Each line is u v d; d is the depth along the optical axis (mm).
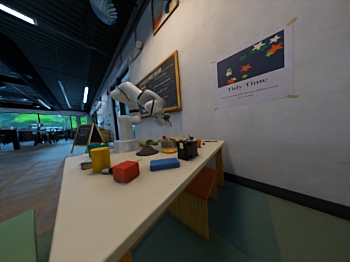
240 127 671
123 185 187
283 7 493
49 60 2900
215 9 715
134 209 130
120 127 489
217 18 711
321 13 421
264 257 315
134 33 1611
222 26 693
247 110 635
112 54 2746
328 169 444
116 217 119
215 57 746
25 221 279
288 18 485
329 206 449
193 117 937
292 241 354
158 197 150
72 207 138
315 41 438
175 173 227
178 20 959
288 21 486
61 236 100
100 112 4695
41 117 18277
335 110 419
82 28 2035
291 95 499
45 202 613
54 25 1939
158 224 439
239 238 371
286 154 531
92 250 87
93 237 98
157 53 1235
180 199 434
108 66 3233
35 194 699
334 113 421
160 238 383
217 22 714
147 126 1585
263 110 581
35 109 6074
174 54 1003
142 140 1760
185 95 981
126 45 1877
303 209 482
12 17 1797
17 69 2247
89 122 8617
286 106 516
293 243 348
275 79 534
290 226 406
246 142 655
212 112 801
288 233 380
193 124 945
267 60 549
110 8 999
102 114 4364
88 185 192
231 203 538
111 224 110
